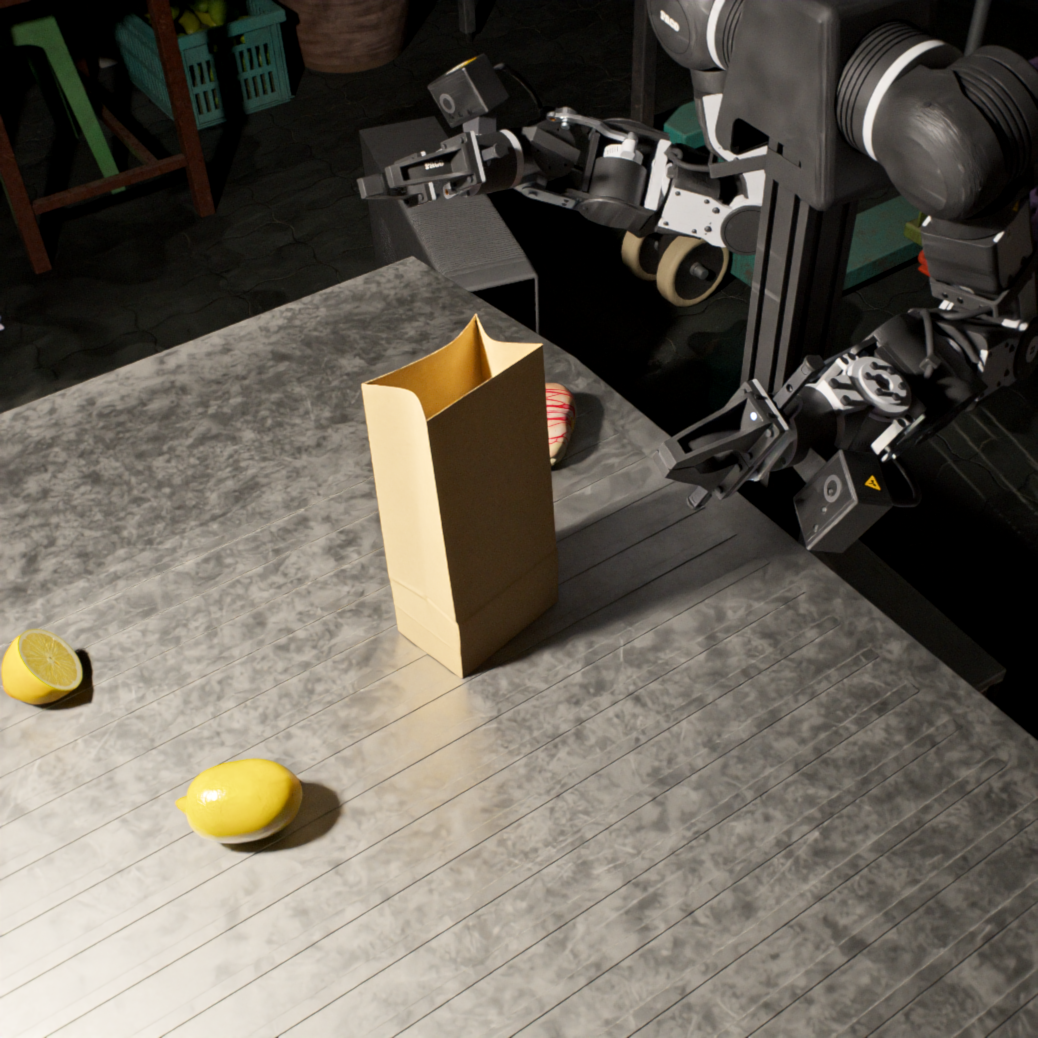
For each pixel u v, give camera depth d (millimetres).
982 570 2219
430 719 1035
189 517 1220
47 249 3055
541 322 2785
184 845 957
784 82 1017
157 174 3012
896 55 952
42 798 990
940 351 1020
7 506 1271
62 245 3066
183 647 1098
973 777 979
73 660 1067
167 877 938
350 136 3421
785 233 1138
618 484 1231
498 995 866
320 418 1339
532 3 4021
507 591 1048
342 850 949
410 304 1525
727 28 1072
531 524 1034
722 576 1139
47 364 2724
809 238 1122
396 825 963
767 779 983
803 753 999
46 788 998
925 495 2359
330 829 964
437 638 1055
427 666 1075
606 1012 855
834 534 906
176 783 996
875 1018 846
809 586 1128
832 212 1117
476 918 907
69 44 3544
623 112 3477
